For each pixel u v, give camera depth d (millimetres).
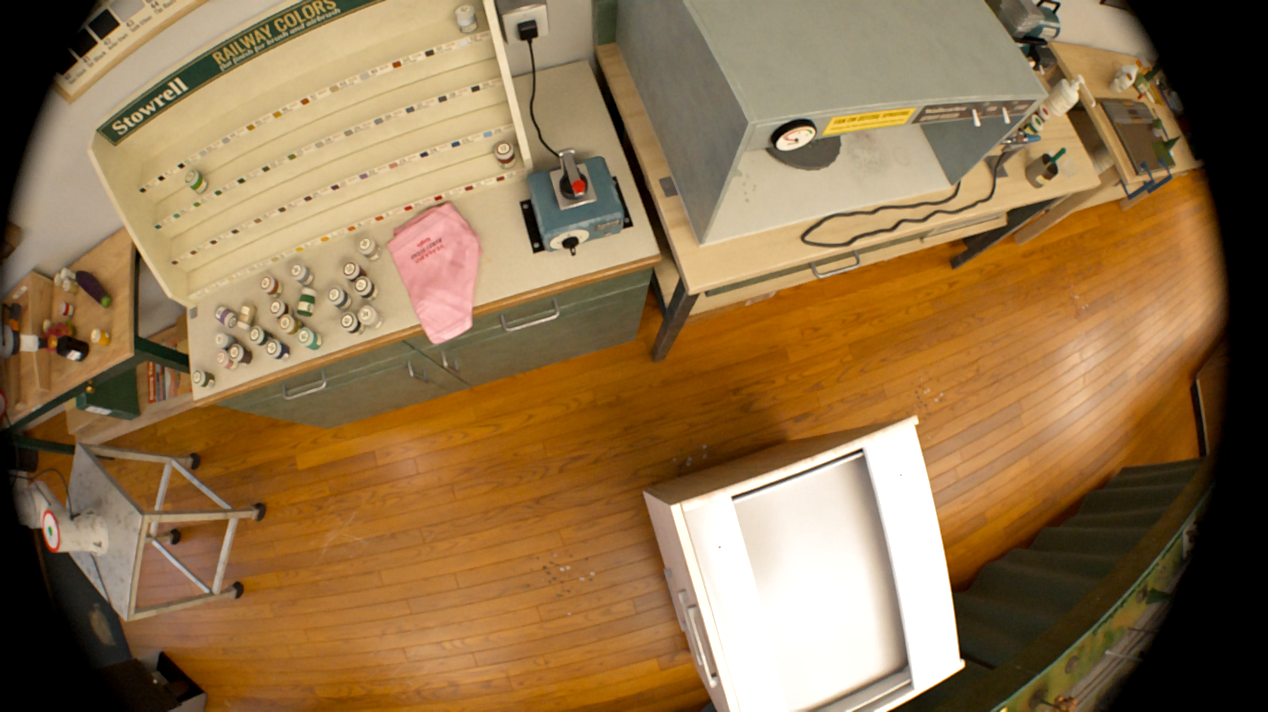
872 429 1074
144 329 1538
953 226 1502
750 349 1870
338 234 1041
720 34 646
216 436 1766
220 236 953
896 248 1511
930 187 1037
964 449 1800
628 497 1763
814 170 1034
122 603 956
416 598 1673
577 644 1654
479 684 1611
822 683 973
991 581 1553
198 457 1717
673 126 914
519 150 1073
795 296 1912
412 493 1752
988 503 1755
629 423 1813
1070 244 2006
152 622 1565
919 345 1883
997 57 670
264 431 1778
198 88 747
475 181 1050
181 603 1239
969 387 1851
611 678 1628
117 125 688
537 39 1072
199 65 698
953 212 1032
